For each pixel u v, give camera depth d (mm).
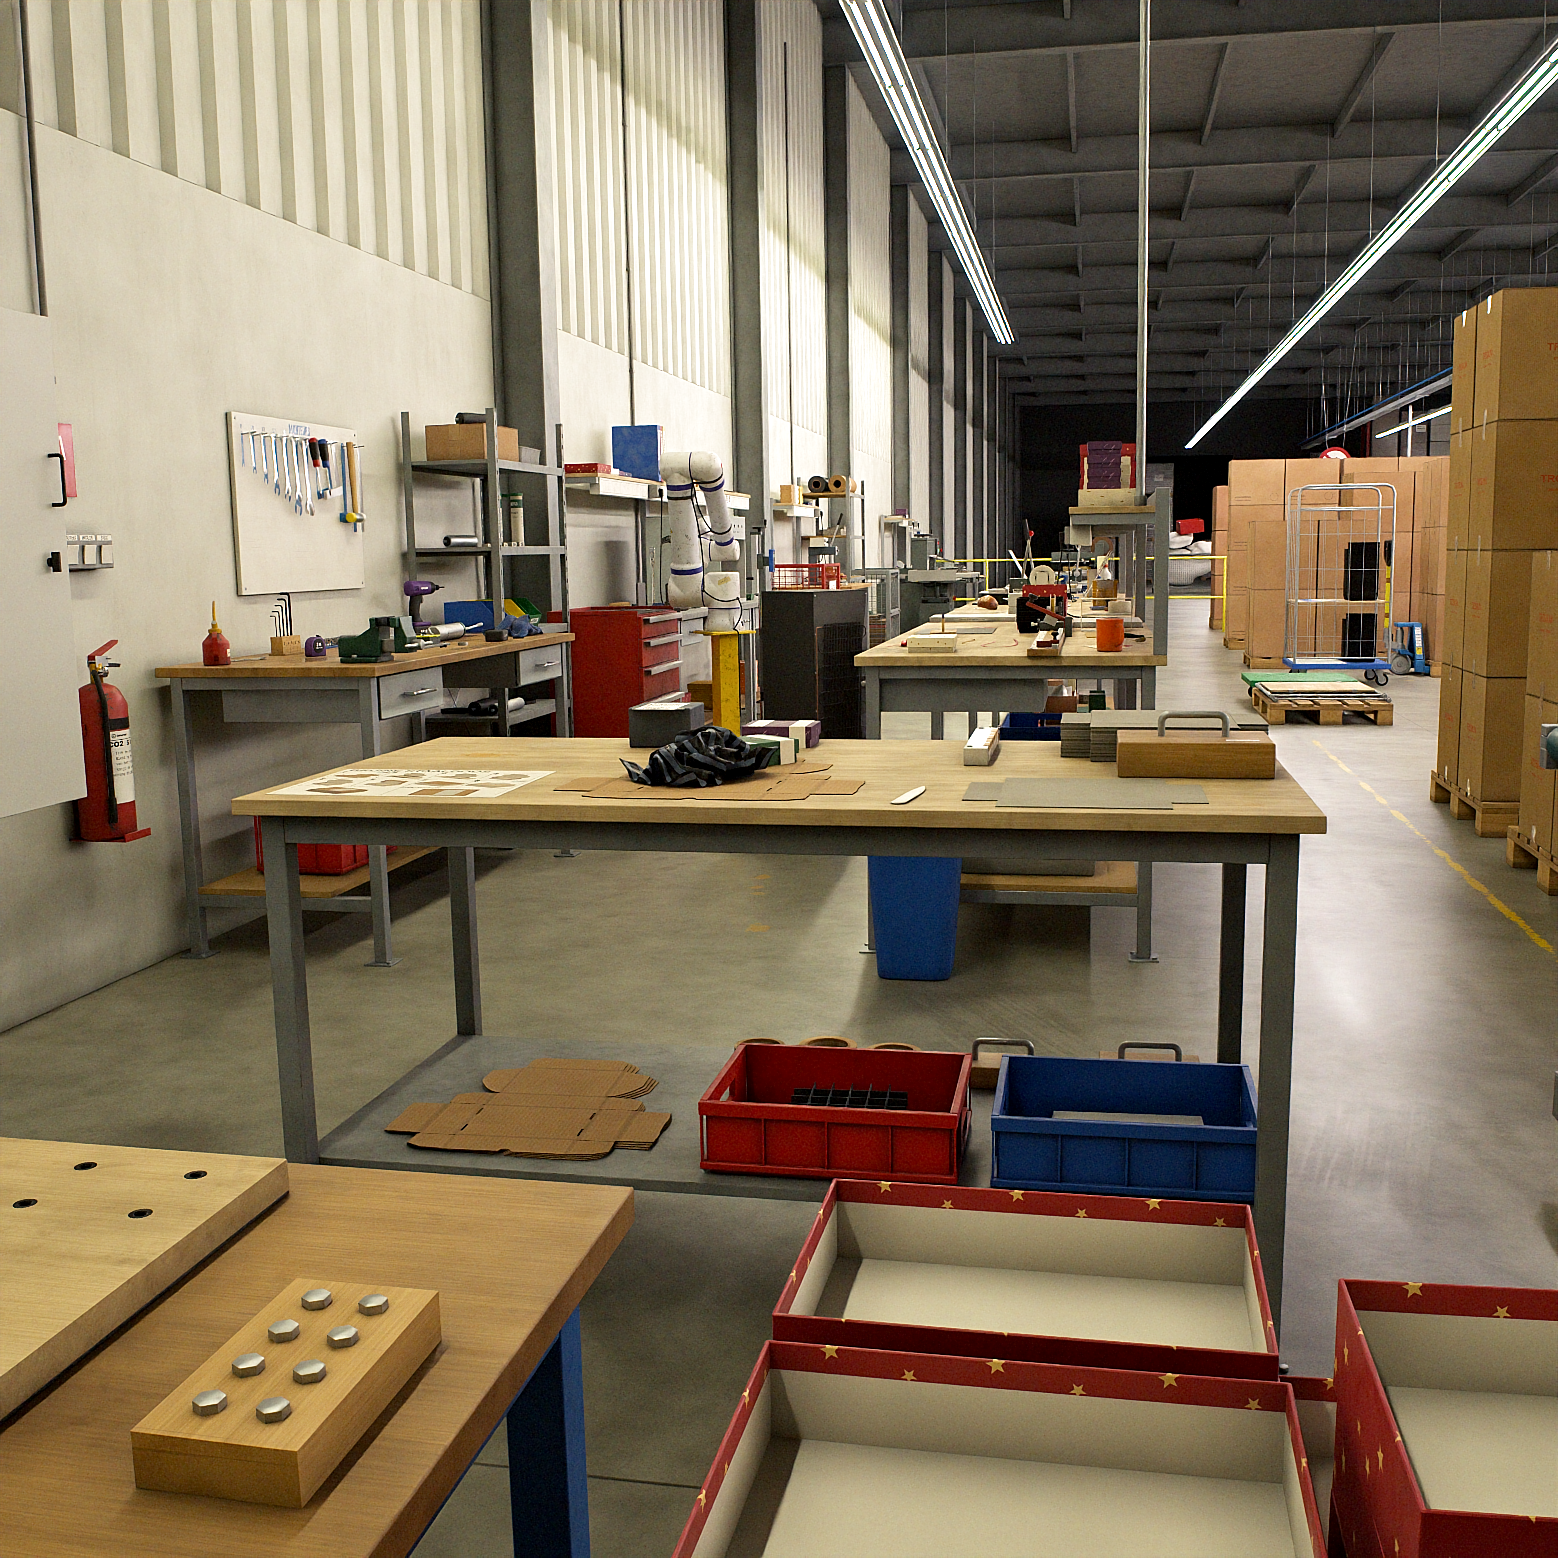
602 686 7240
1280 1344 2350
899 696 4645
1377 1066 3596
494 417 6204
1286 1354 2320
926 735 10170
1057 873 4711
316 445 5513
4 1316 794
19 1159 1007
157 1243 880
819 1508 693
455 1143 2540
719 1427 2157
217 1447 672
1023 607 5611
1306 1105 3357
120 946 4534
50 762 3799
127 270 4511
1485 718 6310
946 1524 680
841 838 2217
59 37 4213
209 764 4990
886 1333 762
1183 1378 705
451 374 6834
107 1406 752
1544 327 6045
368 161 6009
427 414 6594
